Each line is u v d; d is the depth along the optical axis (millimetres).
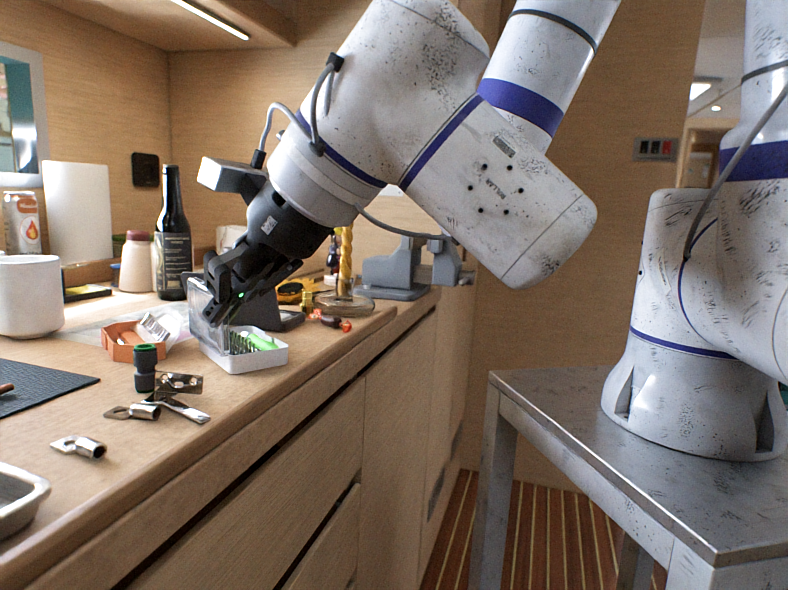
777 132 358
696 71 3216
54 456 362
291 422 499
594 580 1478
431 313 1173
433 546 1585
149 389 477
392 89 367
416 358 1059
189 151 1332
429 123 369
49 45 1002
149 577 345
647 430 560
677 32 1565
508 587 1433
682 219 533
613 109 1656
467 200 381
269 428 457
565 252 378
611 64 1635
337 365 600
